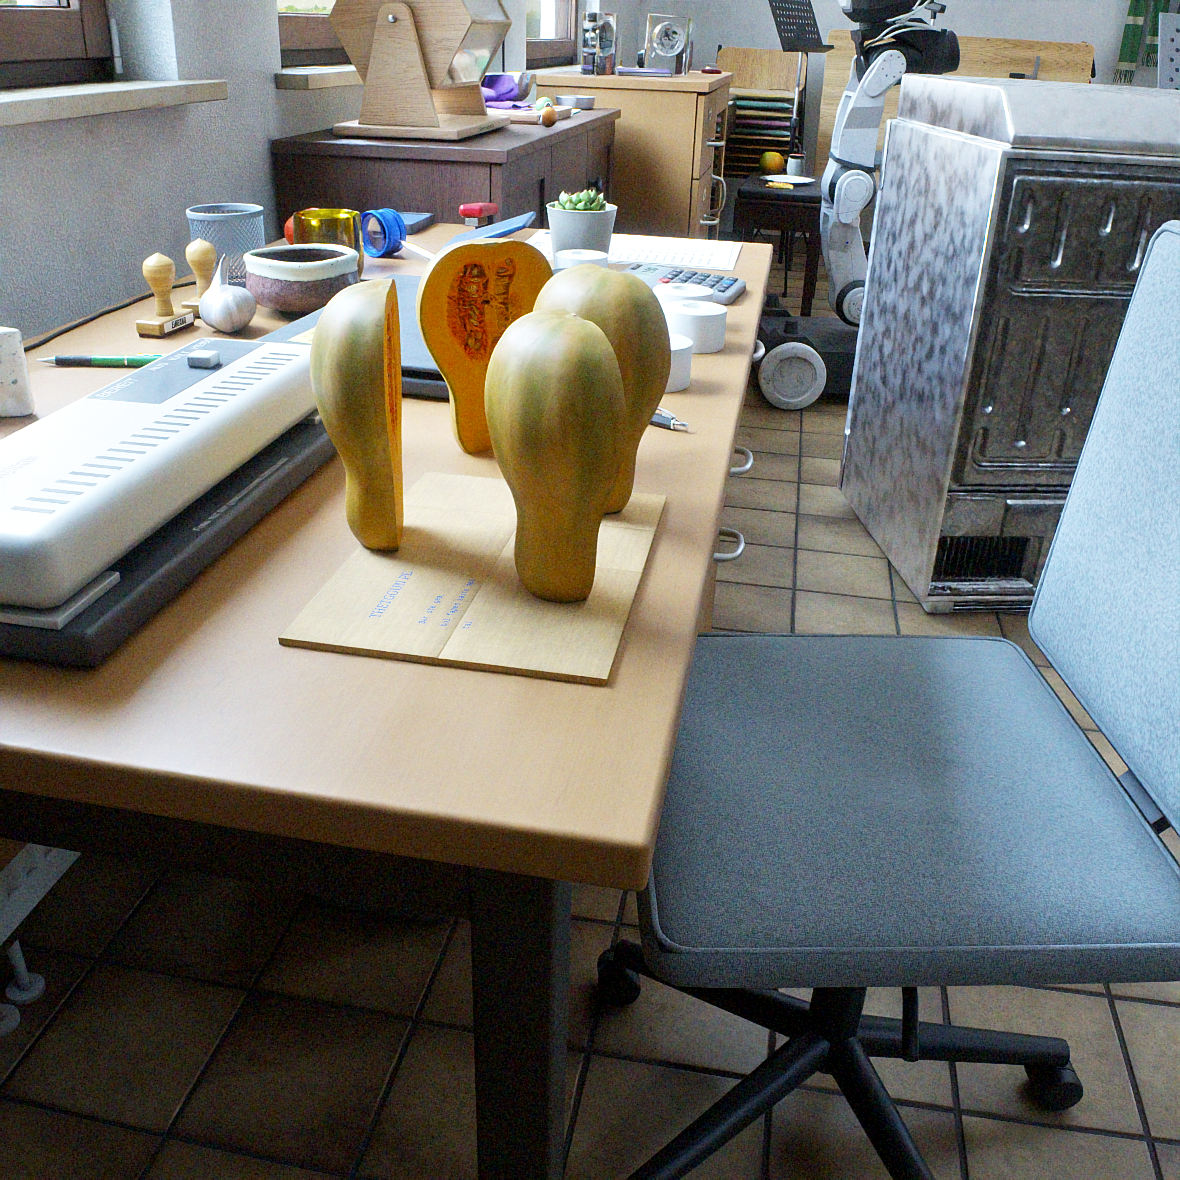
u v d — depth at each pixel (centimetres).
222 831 50.2
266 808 45.6
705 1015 127.9
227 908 140.7
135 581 56.0
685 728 98.0
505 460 55.8
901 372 223.5
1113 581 97.1
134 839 51.5
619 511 71.0
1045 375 196.2
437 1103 116.0
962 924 78.3
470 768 46.9
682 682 53.9
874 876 81.3
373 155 176.0
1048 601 109.8
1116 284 190.1
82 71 145.3
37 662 53.2
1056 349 194.1
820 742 98.5
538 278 77.9
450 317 75.6
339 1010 126.7
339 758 47.2
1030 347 193.6
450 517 69.3
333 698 51.3
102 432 62.3
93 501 53.9
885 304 232.3
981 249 185.0
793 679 107.5
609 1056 122.5
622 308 62.6
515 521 69.1
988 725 99.9
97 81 146.1
